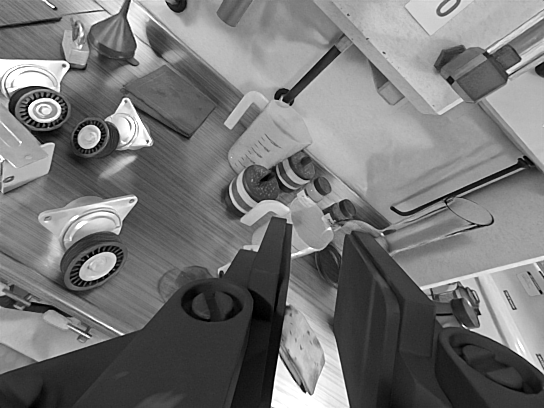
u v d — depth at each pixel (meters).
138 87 0.504
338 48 0.457
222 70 0.615
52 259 0.284
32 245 0.281
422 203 0.683
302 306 0.459
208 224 0.434
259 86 0.614
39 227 0.293
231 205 0.474
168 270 0.353
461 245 0.583
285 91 0.594
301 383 0.379
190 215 0.423
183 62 0.611
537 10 0.194
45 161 0.304
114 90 0.472
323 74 0.561
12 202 0.291
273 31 0.537
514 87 0.387
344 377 0.058
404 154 0.618
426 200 0.675
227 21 0.146
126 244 0.339
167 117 0.506
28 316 0.756
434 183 0.641
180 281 0.354
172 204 0.414
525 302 1.682
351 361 0.055
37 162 0.294
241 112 0.520
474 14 0.205
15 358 0.727
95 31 0.488
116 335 0.283
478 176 0.602
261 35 0.548
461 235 0.598
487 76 0.175
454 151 0.583
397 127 0.585
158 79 0.554
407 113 0.562
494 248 0.528
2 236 0.270
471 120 0.537
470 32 0.212
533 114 0.400
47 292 0.260
